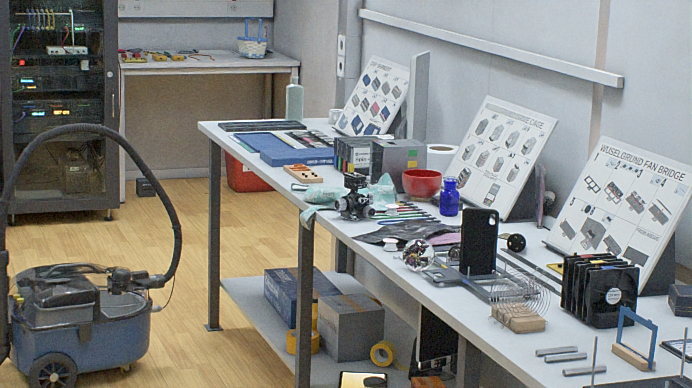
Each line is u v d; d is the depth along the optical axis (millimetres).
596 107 3392
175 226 4585
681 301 2712
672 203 2873
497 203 3525
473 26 4054
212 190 4895
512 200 3466
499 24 3879
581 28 3417
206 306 5313
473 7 4047
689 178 2860
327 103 6790
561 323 2650
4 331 4336
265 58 7262
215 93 7666
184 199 7170
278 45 7606
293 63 7164
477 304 2758
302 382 3913
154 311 4612
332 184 3875
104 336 4341
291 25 7337
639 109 3168
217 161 4875
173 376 4529
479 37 4016
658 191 2936
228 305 5336
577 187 3225
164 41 7483
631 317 2446
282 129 4748
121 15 7297
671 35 3022
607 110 3312
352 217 3419
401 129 4157
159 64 6898
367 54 4978
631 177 3048
